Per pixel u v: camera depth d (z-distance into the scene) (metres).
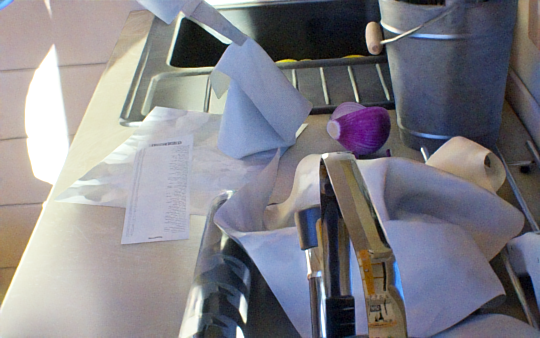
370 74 1.549
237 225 0.977
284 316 0.941
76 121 2.095
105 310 0.970
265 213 1.083
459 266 0.875
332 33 1.966
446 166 1.076
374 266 0.419
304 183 1.048
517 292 0.915
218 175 1.243
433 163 1.093
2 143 2.107
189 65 1.950
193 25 1.950
